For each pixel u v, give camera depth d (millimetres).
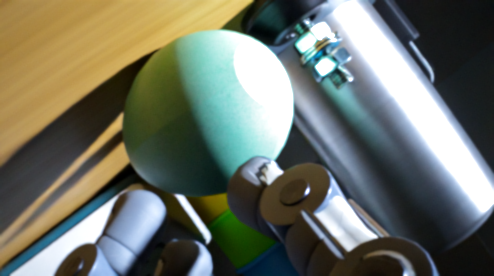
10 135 148
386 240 82
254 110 146
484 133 806
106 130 216
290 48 264
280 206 105
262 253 558
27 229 282
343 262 83
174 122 145
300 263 94
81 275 106
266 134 151
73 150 208
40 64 122
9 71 114
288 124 161
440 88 810
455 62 829
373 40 260
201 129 144
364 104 255
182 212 399
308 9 194
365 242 84
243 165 125
